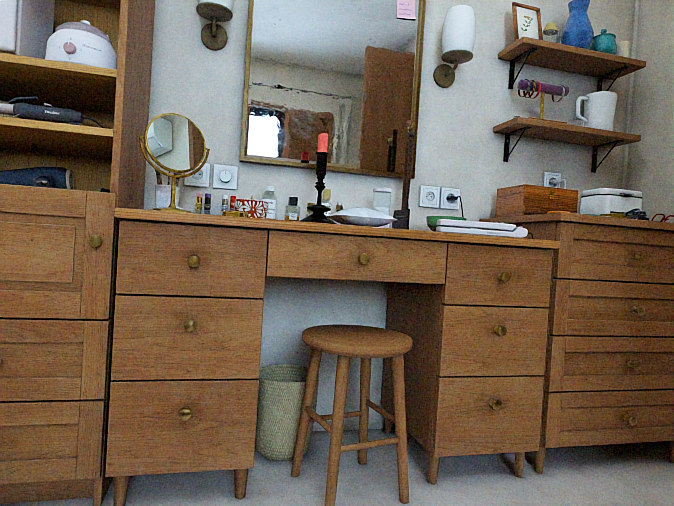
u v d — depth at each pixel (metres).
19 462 1.085
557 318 1.427
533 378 1.394
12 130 1.138
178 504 1.182
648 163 1.910
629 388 1.506
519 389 1.383
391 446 1.612
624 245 1.492
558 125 1.737
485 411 1.356
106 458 1.100
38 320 1.086
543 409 1.450
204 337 1.148
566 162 1.942
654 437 1.538
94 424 1.123
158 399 1.125
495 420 1.365
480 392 1.350
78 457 1.116
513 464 1.531
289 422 1.431
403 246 1.275
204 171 1.565
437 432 1.318
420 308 1.462
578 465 1.554
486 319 1.347
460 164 1.818
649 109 1.920
